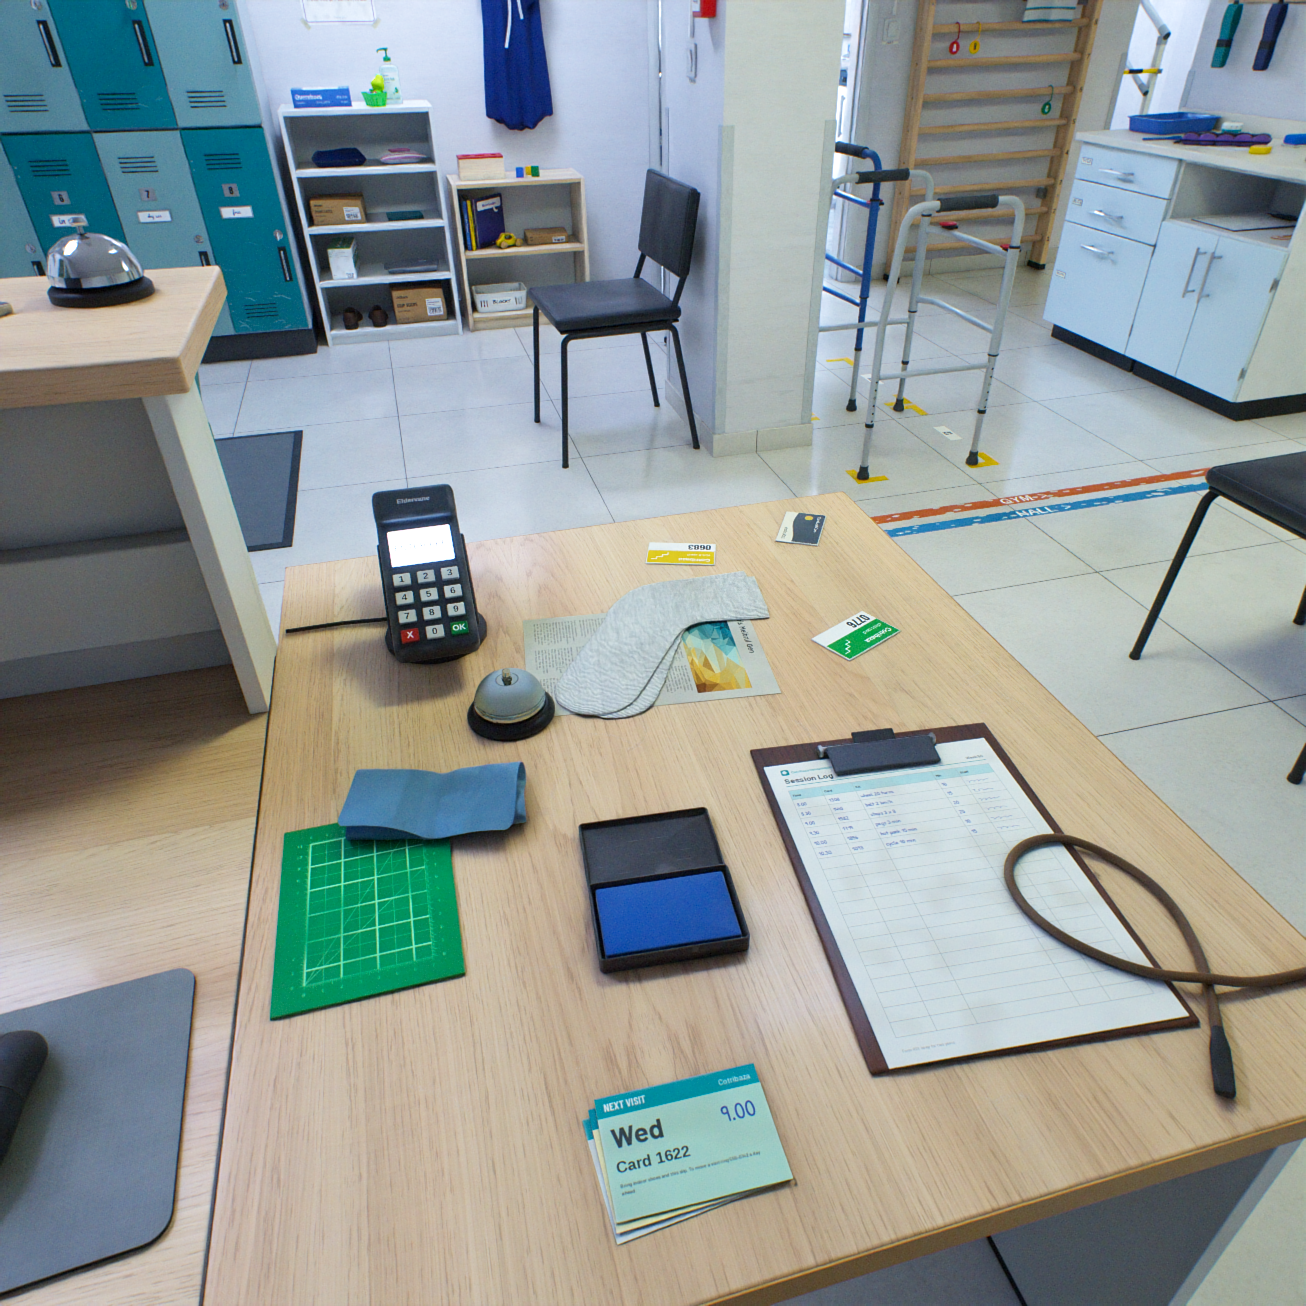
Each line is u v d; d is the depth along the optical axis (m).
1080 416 3.507
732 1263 0.516
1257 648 2.264
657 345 4.320
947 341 4.288
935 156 4.960
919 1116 0.581
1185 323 3.505
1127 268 3.734
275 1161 0.566
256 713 0.922
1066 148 4.984
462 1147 0.570
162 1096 0.597
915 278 3.311
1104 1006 0.636
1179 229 3.466
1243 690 2.131
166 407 0.746
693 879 0.721
